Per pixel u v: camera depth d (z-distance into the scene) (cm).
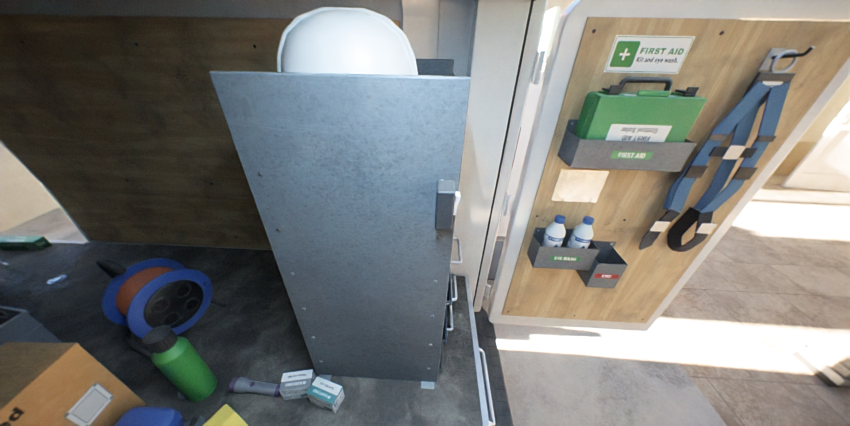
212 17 80.9
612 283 107.3
